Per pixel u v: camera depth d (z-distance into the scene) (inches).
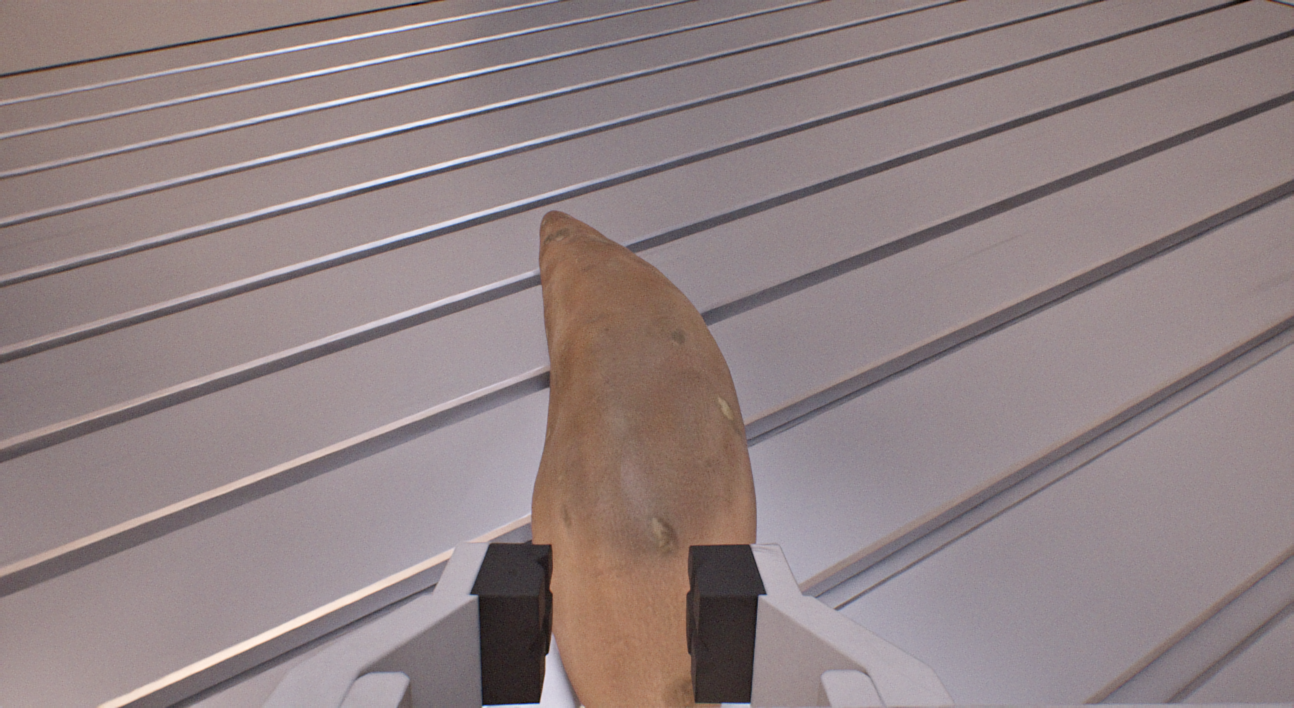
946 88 16.86
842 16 20.19
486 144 14.84
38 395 9.64
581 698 5.71
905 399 9.19
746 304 11.08
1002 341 9.97
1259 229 11.84
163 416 9.29
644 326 7.19
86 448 8.92
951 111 15.46
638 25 20.05
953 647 6.79
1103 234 11.85
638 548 5.61
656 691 5.38
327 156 14.61
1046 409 9.01
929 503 8.01
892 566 7.95
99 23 18.69
